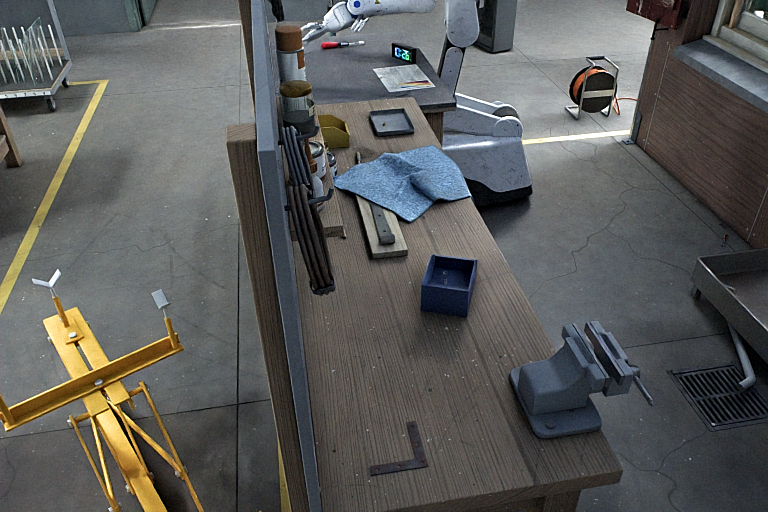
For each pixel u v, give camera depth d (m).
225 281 3.005
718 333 2.672
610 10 6.545
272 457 2.206
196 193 3.670
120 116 4.565
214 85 5.023
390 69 2.979
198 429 2.308
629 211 3.448
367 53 3.166
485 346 1.349
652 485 2.096
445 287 1.505
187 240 3.285
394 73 2.937
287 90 1.432
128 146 4.173
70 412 2.380
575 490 1.112
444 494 1.067
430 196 1.816
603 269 3.037
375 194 1.812
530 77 5.064
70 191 3.710
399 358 1.324
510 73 5.141
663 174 3.770
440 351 1.339
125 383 2.493
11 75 4.699
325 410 1.216
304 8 6.357
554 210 3.467
